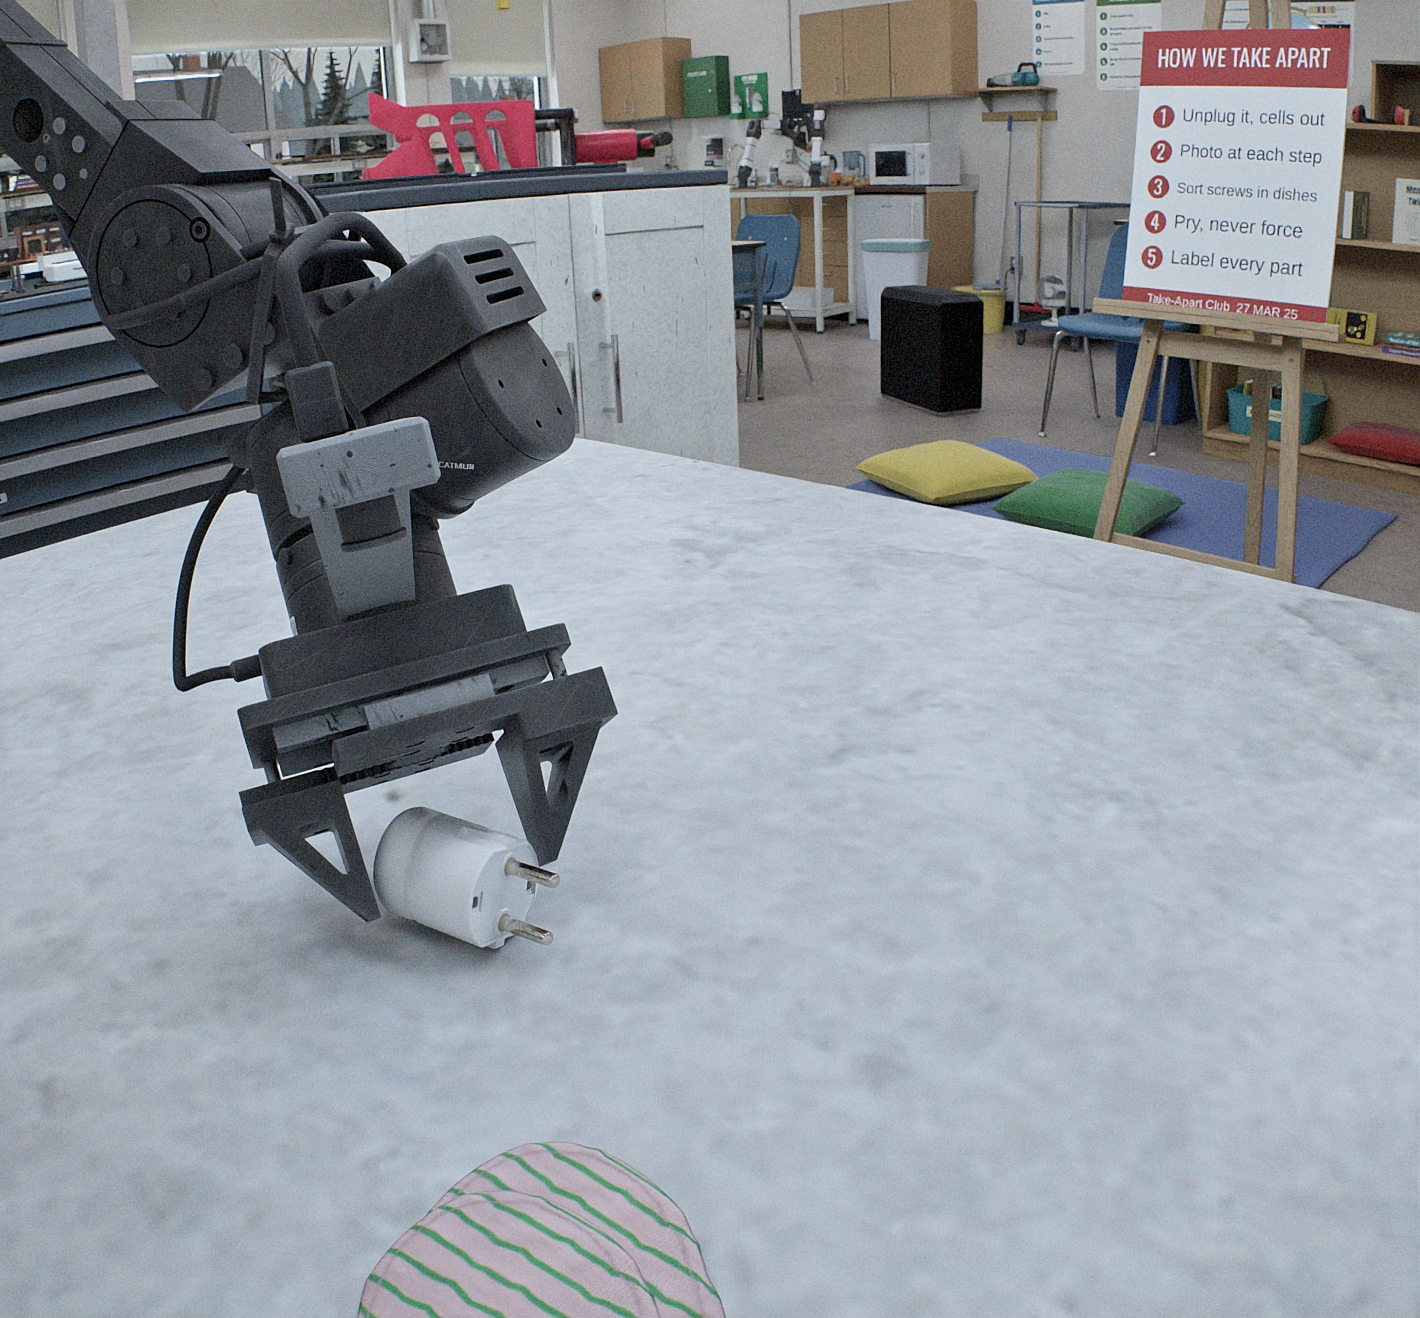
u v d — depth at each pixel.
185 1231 0.245
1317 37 1.747
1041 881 0.372
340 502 0.253
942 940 0.347
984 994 0.322
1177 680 0.510
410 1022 0.321
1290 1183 0.242
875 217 6.936
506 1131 0.280
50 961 0.345
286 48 6.989
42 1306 0.220
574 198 1.768
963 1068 0.294
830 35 7.047
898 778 0.443
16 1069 0.296
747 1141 0.275
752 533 0.743
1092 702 0.494
